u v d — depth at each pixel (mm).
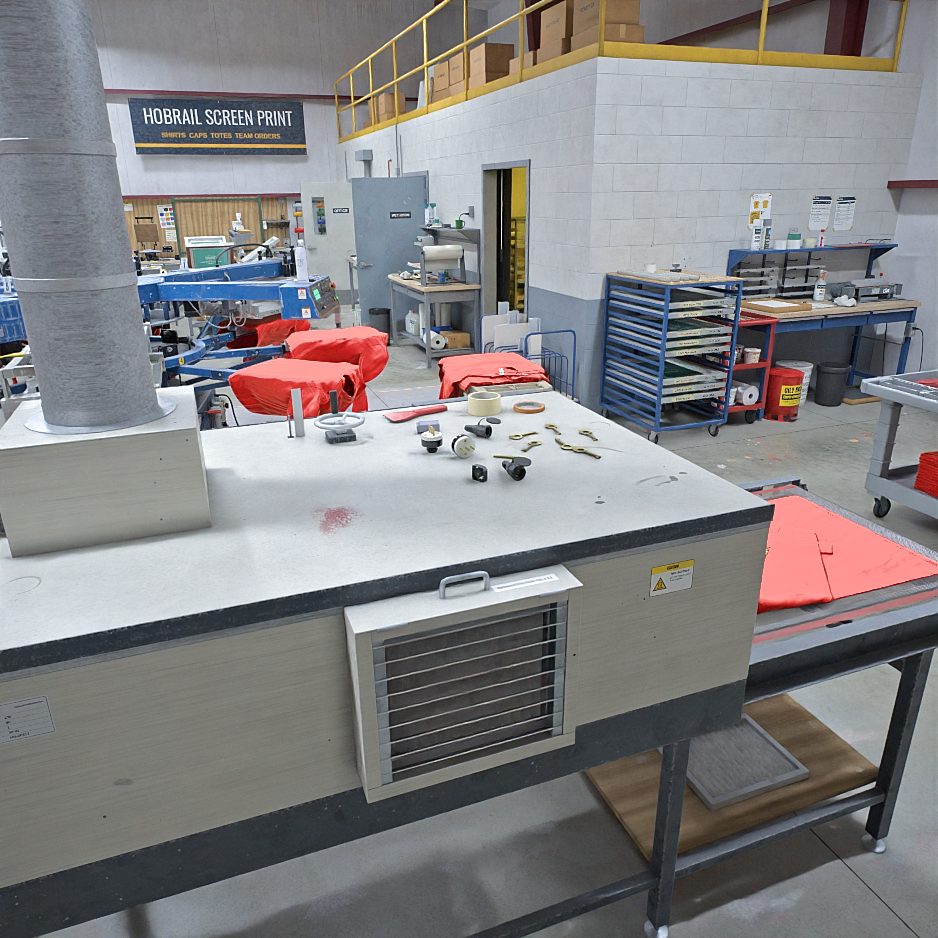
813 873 2078
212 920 1969
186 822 1229
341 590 1184
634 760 2174
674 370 5810
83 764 1129
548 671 1291
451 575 1249
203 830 1246
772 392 6071
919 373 4111
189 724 1171
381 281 9414
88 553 1309
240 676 1174
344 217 12436
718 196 5973
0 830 1117
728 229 6109
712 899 2006
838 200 6404
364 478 1635
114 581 1212
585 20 6109
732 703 1626
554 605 1261
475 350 8193
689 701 1573
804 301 6315
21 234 1221
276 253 13651
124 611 1123
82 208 1229
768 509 1463
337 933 1930
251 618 1144
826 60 5964
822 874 2074
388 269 9397
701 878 2068
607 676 1463
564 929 1931
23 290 1259
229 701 1182
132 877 1227
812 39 7308
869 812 2134
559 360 6457
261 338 5728
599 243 5738
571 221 5927
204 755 1199
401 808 1386
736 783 2070
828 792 2048
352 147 12742
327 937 1920
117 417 1352
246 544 1333
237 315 5574
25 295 1266
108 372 1323
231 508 1489
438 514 1446
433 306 9647
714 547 1449
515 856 2146
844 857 2126
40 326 1276
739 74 5684
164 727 1157
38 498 1280
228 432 1969
